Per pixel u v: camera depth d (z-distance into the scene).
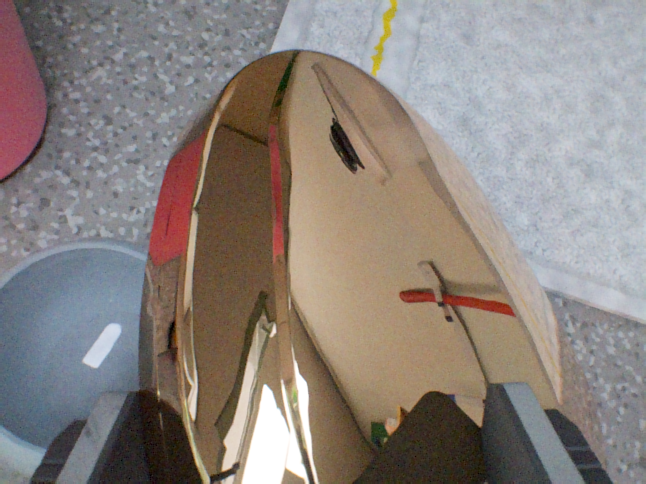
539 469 0.088
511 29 0.272
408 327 0.113
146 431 0.105
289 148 0.117
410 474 0.103
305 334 0.101
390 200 0.126
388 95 0.155
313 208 0.112
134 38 0.227
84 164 0.204
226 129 0.118
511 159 0.244
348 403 0.100
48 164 0.201
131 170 0.207
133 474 0.104
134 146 0.211
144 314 0.111
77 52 0.219
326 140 0.123
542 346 0.151
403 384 0.108
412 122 0.157
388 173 0.131
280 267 0.105
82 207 0.199
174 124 0.218
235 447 0.094
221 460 0.093
